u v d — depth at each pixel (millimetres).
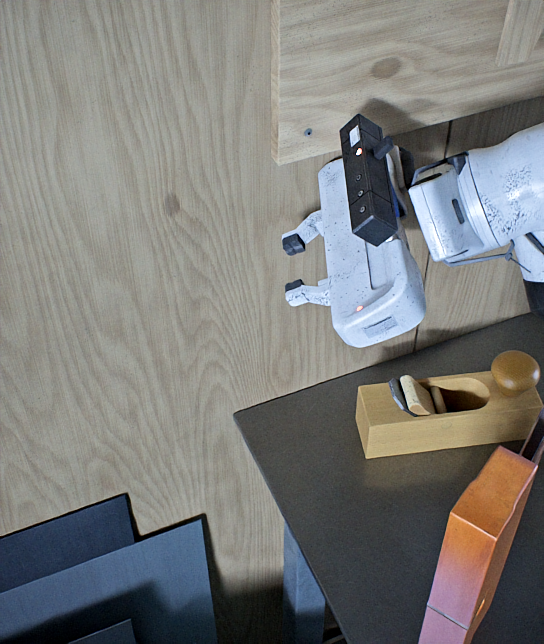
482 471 786
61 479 1088
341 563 995
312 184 937
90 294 915
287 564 1370
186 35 768
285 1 761
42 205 822
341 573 987
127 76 771
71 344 949
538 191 770
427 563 995
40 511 1112
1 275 855
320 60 814
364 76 846
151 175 848
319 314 1078
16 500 1080
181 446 1139
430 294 1138
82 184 825
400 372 1177
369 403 1066
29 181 800
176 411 1090
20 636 1238
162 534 1227
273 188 919
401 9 813
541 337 1218
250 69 815
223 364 1068
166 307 969
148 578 1274
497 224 790
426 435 1071
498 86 922
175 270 939
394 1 804
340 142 887
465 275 1141
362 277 818
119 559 1223
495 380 1054
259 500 1295
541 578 983
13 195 803
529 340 1214
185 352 1028
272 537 1378
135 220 876
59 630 1264
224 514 1282
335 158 926
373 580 981
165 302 964
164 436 1113
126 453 1105
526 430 1093
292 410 1136
